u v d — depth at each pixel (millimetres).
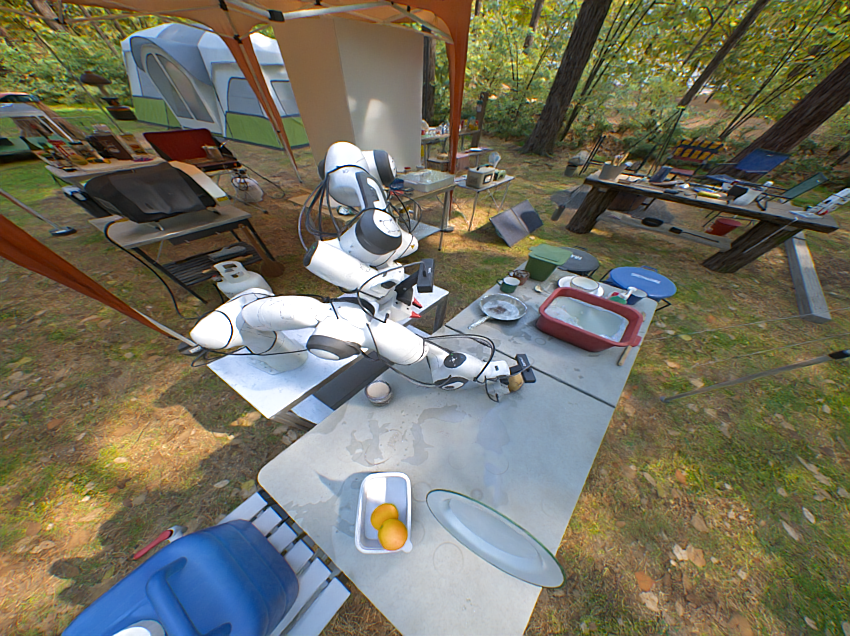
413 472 723
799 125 4283
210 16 2606
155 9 2365
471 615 539
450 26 1648
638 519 1211
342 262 494
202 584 482
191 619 443
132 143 2453
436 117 8001
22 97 4754
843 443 1519
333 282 522
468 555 605
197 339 602
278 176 4479
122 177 1462
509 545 428
